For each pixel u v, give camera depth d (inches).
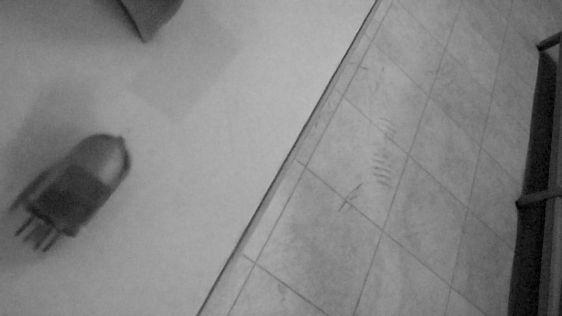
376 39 60.32
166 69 6.84
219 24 7.72
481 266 56.17
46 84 5.78
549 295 51.56
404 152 55.48
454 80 67.74
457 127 63.86
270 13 8.50
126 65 6.49
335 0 9.75
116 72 6.37
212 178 6.64
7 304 4.78
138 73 6.56
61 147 5.62
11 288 4.85
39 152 5.46
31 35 5.89
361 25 10.04
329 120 50.17
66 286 5.14
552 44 87.07
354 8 10.04
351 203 47.74
